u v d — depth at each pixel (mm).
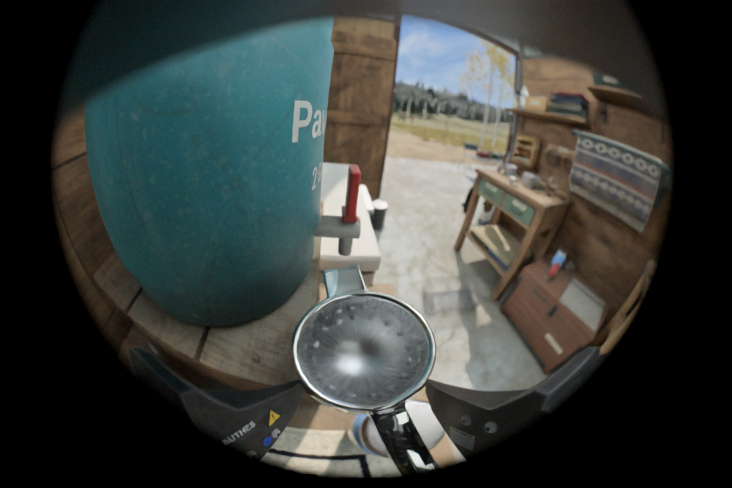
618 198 356
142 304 56
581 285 512
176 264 58
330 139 2351
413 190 3311
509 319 844
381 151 2495
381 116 2355
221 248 75
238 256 83
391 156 5703
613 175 411
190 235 63
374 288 420
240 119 72
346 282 99
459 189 3576
